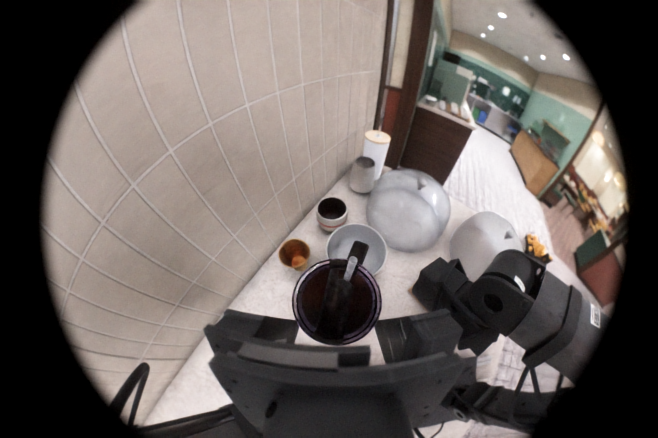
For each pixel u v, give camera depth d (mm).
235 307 370
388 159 1992
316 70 269
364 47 333
